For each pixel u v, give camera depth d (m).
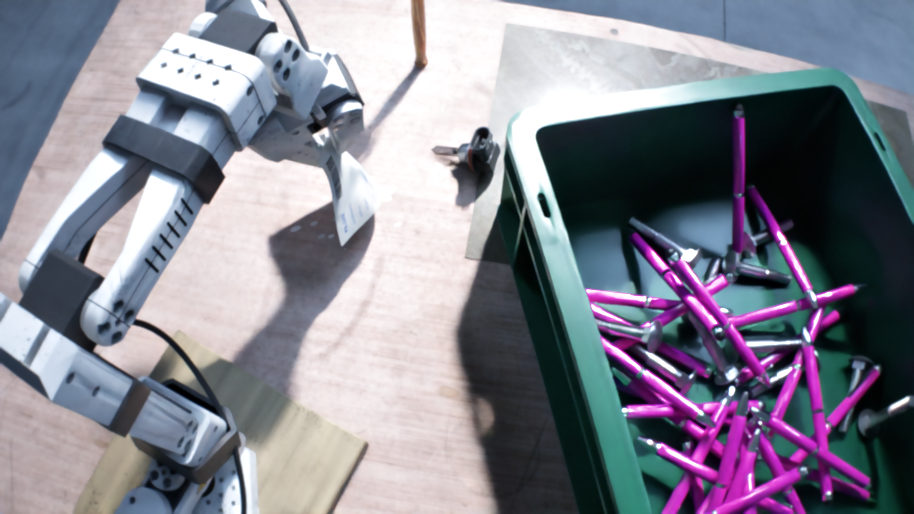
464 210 0.537
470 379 0.479
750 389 0.464
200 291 0.504
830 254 0.511
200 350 0.466
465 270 0.515
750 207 0.537
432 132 0.568
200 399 0.380
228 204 0.537
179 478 0.356
